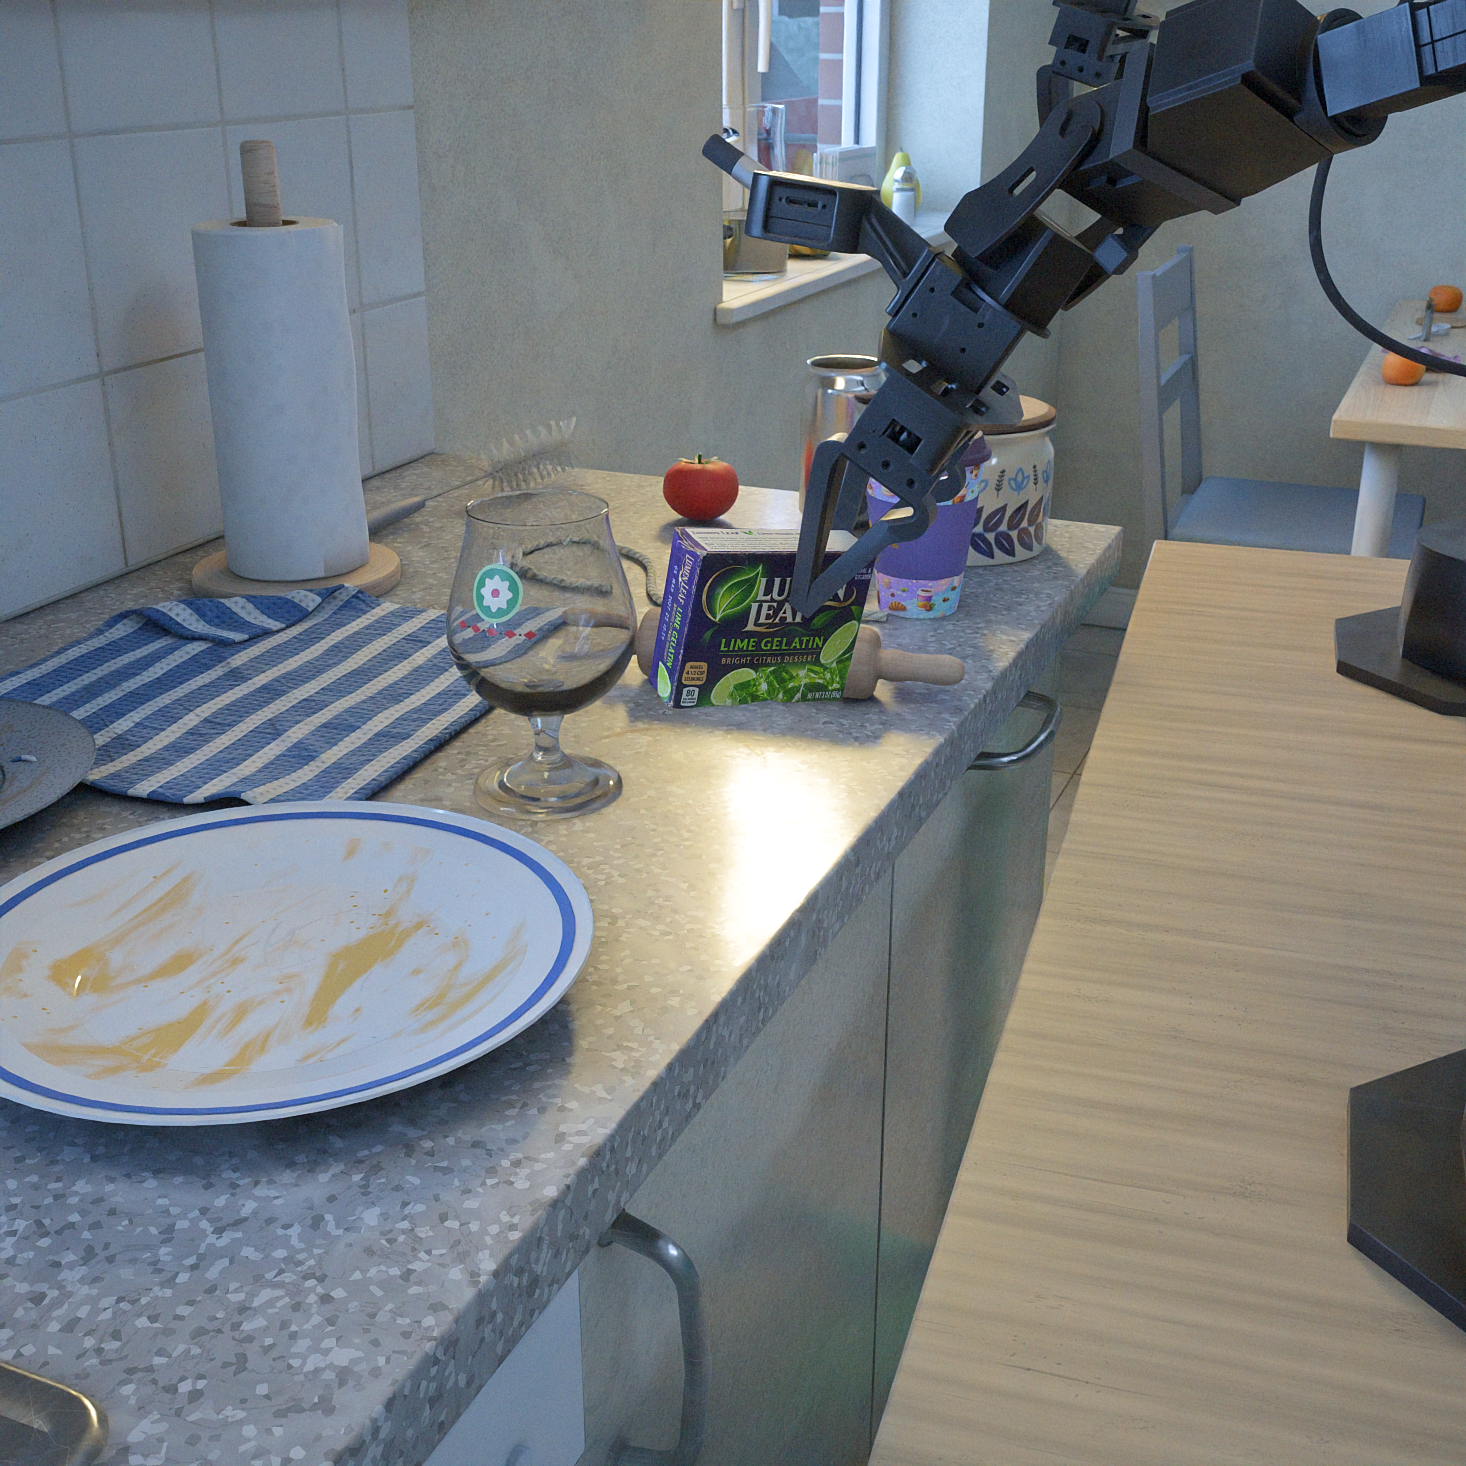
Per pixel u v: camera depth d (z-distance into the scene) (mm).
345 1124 630
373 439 1494
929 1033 1198
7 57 1080
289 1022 680
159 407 1249
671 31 1901
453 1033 653
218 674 1045
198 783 892
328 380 1146
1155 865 882
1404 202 3431
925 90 3032
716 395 2155
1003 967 1387
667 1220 799
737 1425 939
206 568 1208
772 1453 1006
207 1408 502
